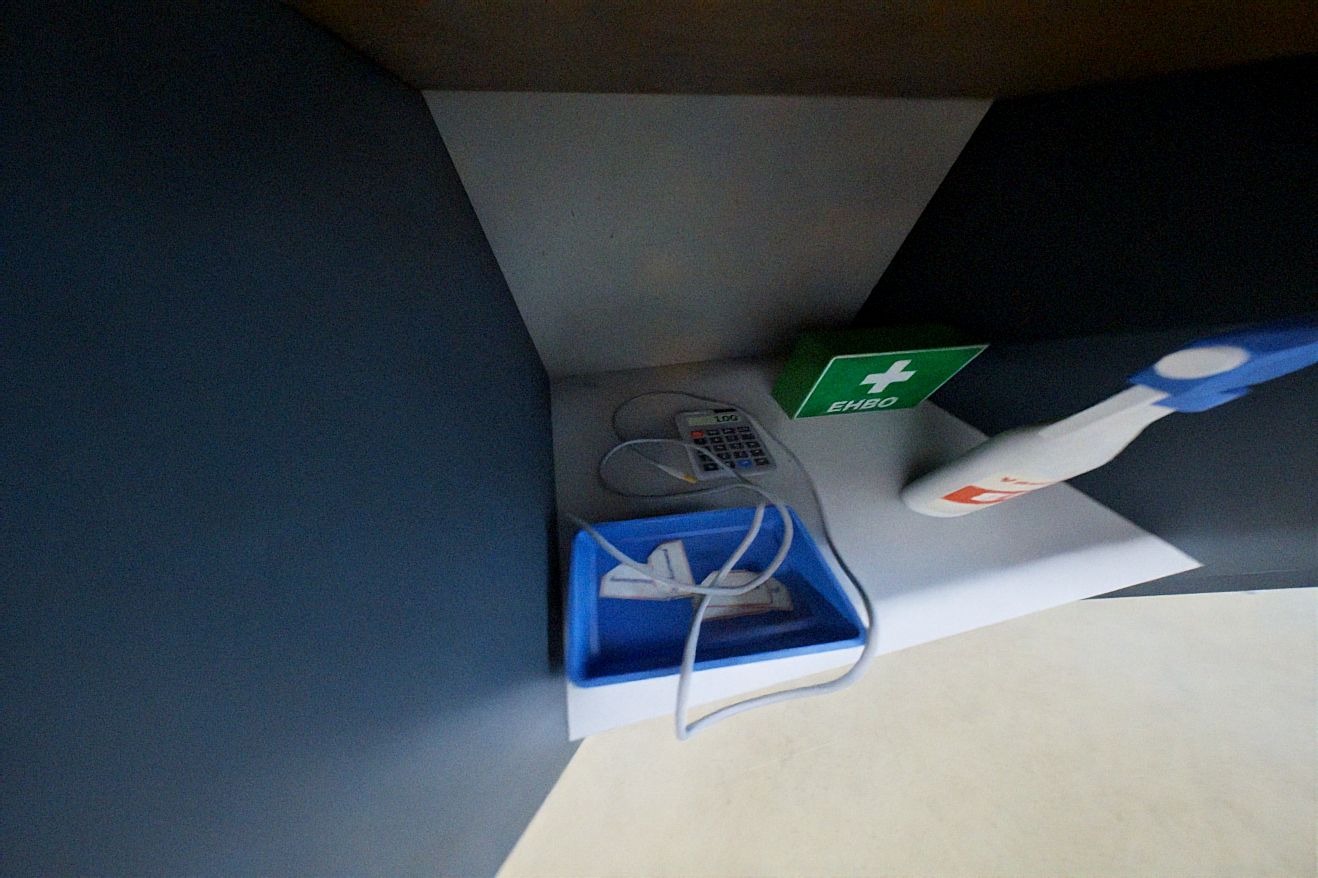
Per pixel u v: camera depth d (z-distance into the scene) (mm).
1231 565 268
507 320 341
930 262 429
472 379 199
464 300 223
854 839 431
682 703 179
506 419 246
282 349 80
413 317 148
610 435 427
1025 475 234
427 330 158
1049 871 410
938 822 441
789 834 435
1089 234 295
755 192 361
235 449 64
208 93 78
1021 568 281
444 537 126
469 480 160
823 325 569
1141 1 127
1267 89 210
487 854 104
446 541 127
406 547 104
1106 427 200
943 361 373
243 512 63
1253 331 143
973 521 319
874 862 416
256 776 55
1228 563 269
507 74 213
